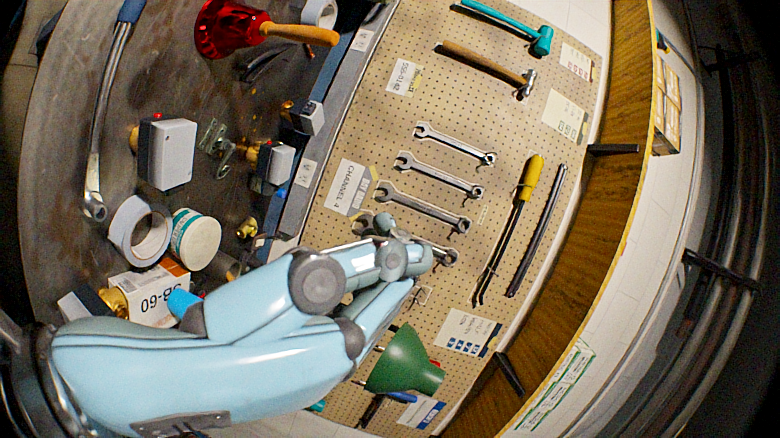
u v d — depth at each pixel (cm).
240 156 57.2
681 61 55.8
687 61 54.4
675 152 49.5
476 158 75.6
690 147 63.6
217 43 30.4
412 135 76.5
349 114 77.2
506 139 73.8
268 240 84.8
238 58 40.4
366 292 12.3
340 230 82.5
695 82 55.7
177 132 24.9
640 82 49.0
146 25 18.4
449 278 81.5
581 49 65.0
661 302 75.6
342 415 94.3
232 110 46.9
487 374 87.5
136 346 5.2
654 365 94.6
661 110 47.2
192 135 27.8
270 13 40.6
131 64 19.8
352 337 9.8
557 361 57.7
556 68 67.9
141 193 31.6
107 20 12.1
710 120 67.5
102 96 16.5
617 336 80.4
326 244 83.6
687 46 51.8
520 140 73.3
